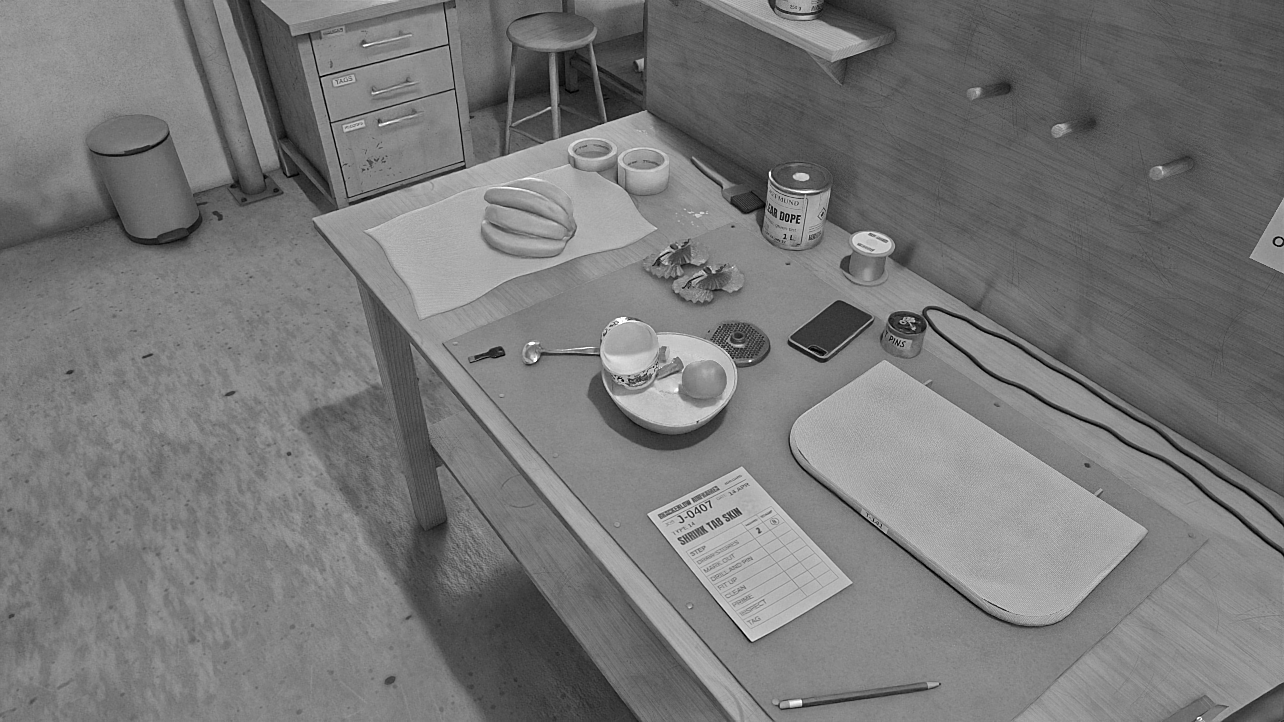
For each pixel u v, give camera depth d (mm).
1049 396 1263
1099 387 1277
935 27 1269
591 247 1538
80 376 2536
